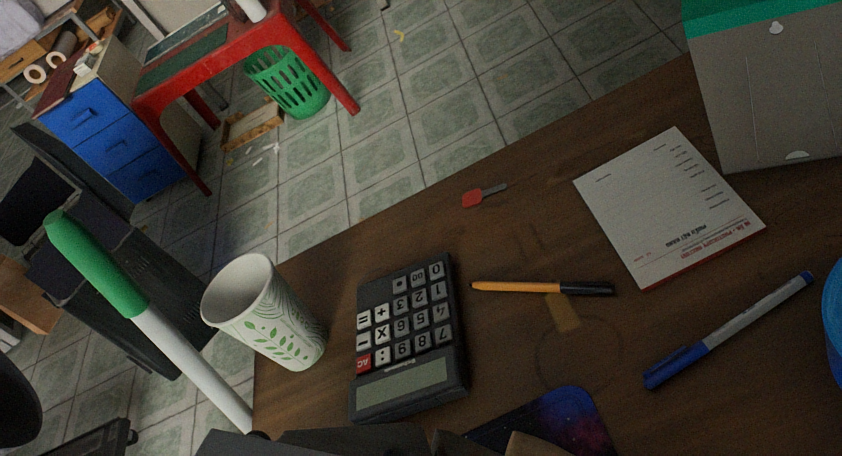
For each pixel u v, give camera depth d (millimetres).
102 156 2933
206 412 2057
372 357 605
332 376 636
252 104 3308
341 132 2733
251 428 662
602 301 546
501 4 2764
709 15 455
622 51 2197
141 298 531
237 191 2832
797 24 445
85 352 2606
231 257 2535
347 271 723
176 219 2932
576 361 522
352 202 2388
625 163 623
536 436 498
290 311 617
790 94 490
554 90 2239
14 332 2889
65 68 2926
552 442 489
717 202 547
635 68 2113
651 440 457
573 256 589
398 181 2336
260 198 2707
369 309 646
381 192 2343
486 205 684
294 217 2504
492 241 647
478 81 2491
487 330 583
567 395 506
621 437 468
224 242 2626
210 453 112
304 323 635
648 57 2117
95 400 2373
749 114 512
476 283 613
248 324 590
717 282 508
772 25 452
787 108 500
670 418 460
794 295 472
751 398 442
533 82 2323
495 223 661
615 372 501
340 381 627
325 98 2930
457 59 2658
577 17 2443
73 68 2750
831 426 408
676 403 465
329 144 2718
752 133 526
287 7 2594
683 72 669
